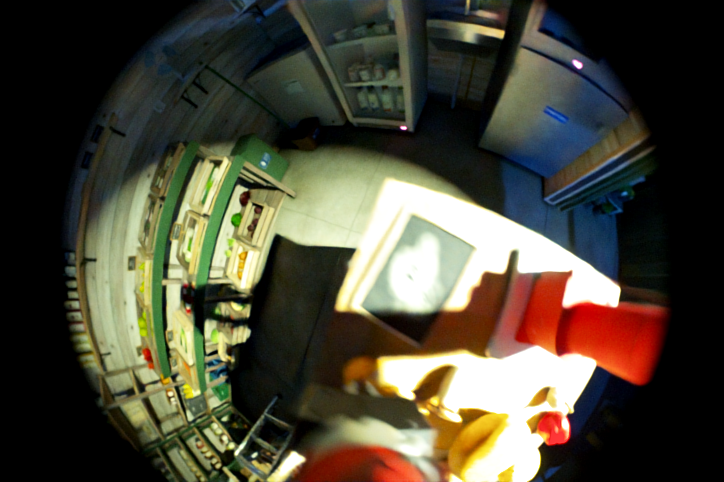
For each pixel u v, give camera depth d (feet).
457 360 0.732
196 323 2.373
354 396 0.400
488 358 0.681
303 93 3.023
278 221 4.564
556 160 1.768
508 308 0.645
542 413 0.452
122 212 1.156
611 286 0.395
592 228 2.000
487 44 0.974
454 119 3.414
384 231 0.922
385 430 0.205
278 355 4.153
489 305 0.724
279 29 1.684
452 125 3.421
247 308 4.072
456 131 3.380
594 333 0.207
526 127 1.683
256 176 4.209
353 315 0.922
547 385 0.501
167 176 1.624
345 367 0.860
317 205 4.215
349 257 3.815
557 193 2.122
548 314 0.443
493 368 0.660
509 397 0.585
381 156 3.871
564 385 0.441
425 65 2.310
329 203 4.118
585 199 1.524
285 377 4.028
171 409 2.083
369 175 3.899
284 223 4.482
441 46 1.523
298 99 3.279
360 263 0.941
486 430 0.423
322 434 0.197
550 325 0.412
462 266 0.777
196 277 2.298
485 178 3.112
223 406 4.255
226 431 2.893
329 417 0.279
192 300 2.336
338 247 3.916
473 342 0.722
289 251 4.319
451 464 0.402
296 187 4.516
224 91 2.193
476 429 0.468
